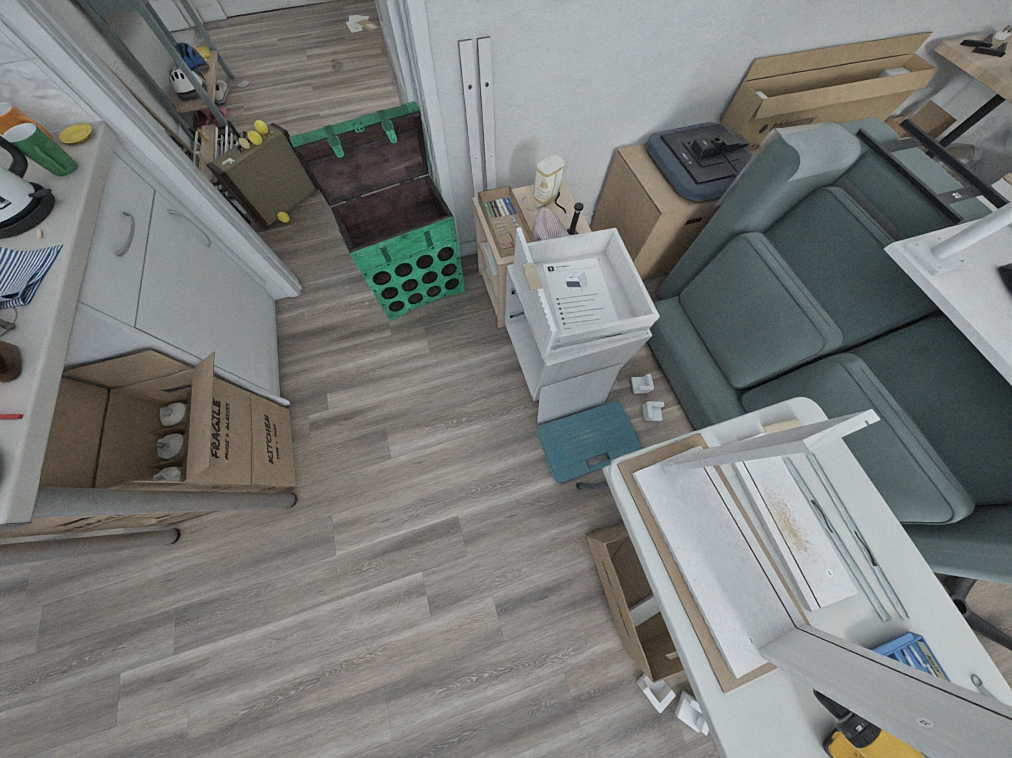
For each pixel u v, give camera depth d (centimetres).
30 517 56.0
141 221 99.2
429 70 105.5
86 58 83.4
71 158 84.1
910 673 43.1
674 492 68.9
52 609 122.8
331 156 119.4
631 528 68.7
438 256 153.5
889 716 39.1
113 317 82.7
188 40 281.1
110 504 71.0
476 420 152.4
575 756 108.4
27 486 56.7
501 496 139.8
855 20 132.1
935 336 89.1
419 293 172.3
